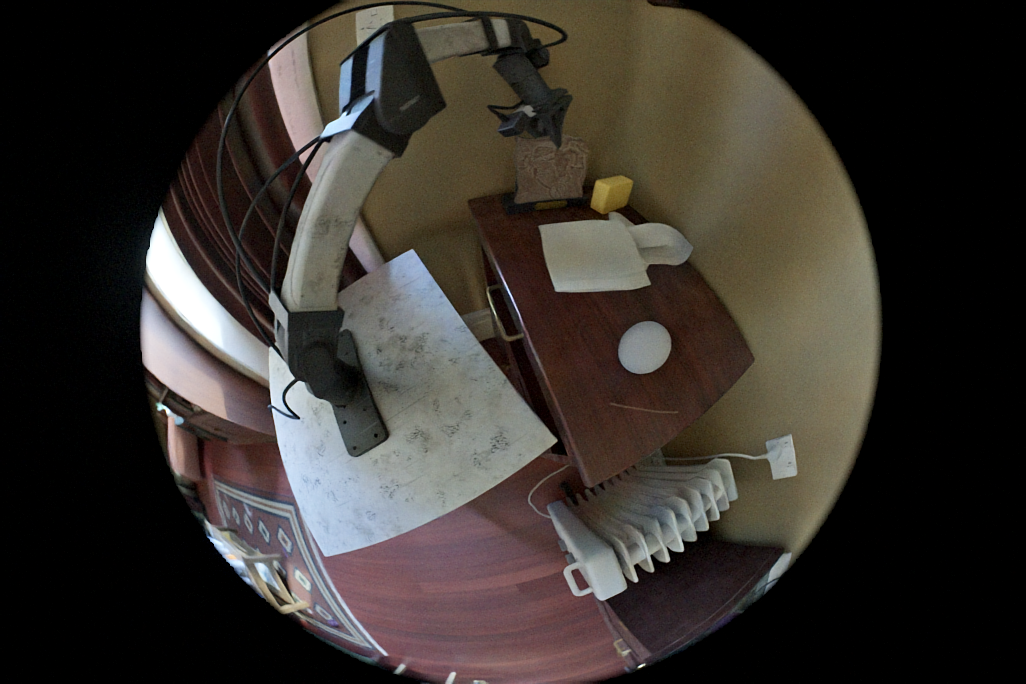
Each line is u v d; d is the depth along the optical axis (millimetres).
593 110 377
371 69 69
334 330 188
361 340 312
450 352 302
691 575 176
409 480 212
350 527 163
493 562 601
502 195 506
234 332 553
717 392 242
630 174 473
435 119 329
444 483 213
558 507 607
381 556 554
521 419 255
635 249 339
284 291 145
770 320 231
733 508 266
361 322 330
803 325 152
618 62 235
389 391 271
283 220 130
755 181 168
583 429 235
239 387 562
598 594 182
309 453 211
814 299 120
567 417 244
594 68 262
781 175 106
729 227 273
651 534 266
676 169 332
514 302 330
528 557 616
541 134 324
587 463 214
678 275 365
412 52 70
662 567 288
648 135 345
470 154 432
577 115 389
